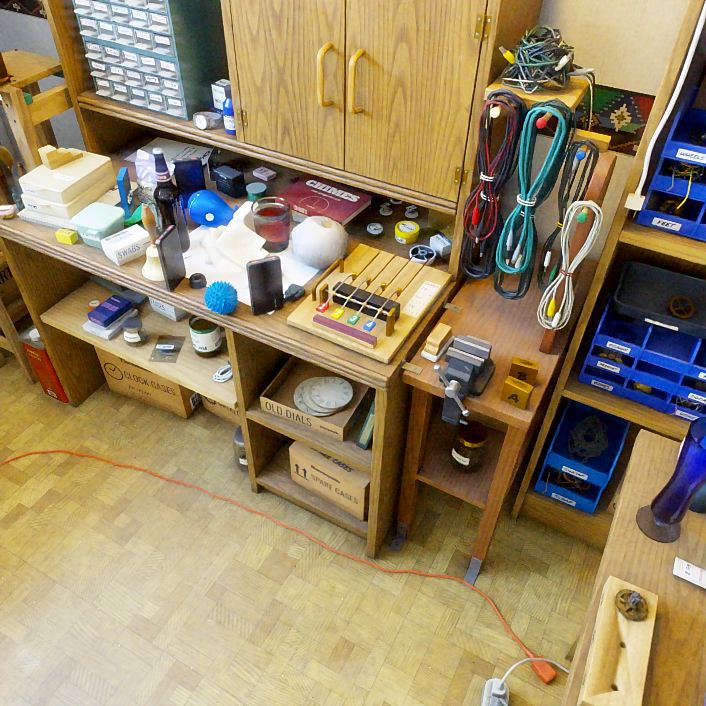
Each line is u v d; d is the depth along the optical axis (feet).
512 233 3.741
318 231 4.428
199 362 5.311
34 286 5.552
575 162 3.792
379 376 3.851
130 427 6.381
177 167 4.906
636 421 4.366
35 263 5.477
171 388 6.194
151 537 5.515
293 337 4.085
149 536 5.521
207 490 5.863
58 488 5.858
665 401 4.294
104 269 4.605
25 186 4.914
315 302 4.237
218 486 5.895
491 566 5.361
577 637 4.569
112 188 5.294
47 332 5.861
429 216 4.955
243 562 5.359
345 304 3.996
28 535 5.514
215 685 4.666
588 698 2.391
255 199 5.156
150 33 4.799
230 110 4.644
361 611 5.073
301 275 4.550
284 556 5.403
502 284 4.614
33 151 5.242
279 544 5.482
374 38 3.711
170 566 5.326
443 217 4.839
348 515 5.414
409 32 3.590
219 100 4.914
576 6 3.978
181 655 4.814
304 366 5.384
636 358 4.108
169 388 6.211
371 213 5.153
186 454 6.151
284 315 4.239
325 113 4.189
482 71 3.522
